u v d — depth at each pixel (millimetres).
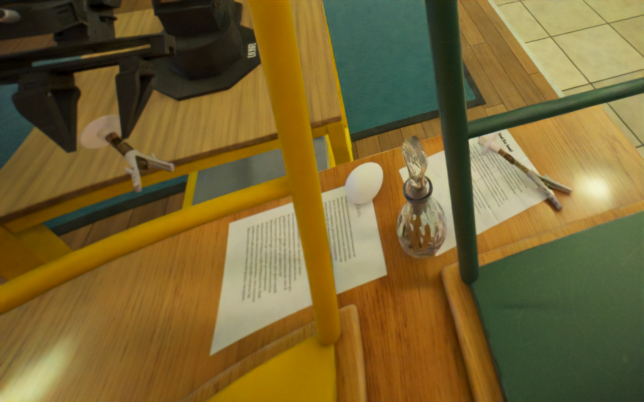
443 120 338
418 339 470
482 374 438
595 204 582
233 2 1025
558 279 480
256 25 243
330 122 780
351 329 465
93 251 294
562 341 440
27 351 507
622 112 1650
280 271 524
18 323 525
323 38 950
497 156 640
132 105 523
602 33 2021
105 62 528
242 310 497
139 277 533
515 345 437
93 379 480
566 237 514
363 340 471
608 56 1896
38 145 756
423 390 443
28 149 752
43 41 2046
